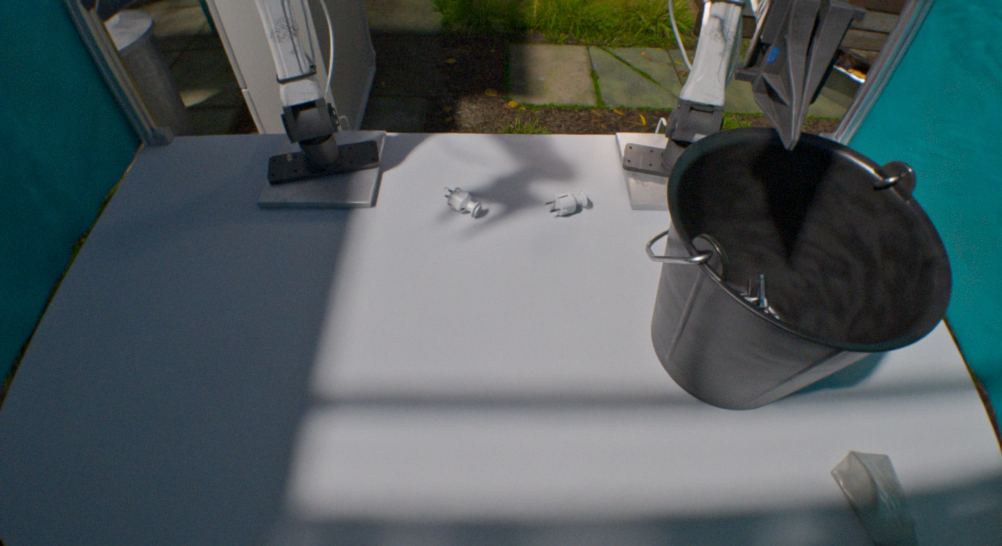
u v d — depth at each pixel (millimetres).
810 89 384
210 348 677
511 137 976
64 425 594
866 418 629
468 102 2410
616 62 2668
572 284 759
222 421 613
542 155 944
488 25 2897
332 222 827
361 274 762
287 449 595
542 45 2761
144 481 560
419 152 942
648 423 627
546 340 698
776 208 646
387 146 951
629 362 679
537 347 691
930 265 471
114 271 754
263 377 653
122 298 723
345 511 554
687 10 2986
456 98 2429
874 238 559
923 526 537
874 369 675
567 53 2713
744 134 583
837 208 595
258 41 1657
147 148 944
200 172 900
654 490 576
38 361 649
